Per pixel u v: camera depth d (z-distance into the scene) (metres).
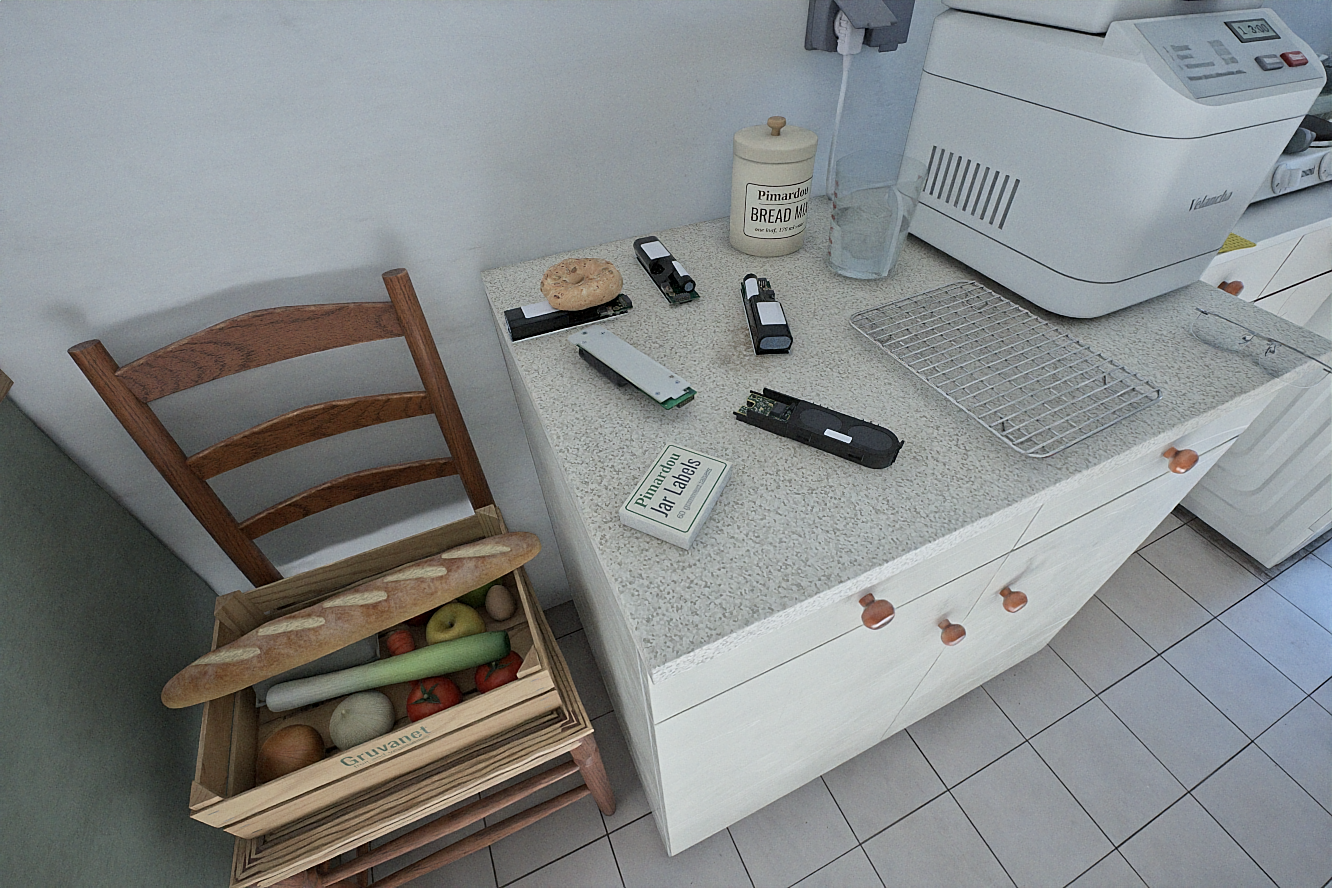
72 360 0.627
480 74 0.620
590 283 0.611
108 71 0.496
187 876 0.635
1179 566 1.364
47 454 0.640
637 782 1.073
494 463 0.989
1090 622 1.271
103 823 0.552
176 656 0.751
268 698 0.680
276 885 0.645
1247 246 0.760
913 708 0.931
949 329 0.626
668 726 0.491
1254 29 0.519
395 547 0.797
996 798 1.030
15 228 0.535
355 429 0.775
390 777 0.668
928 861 0.966
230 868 0.710
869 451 0.471
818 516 0.446
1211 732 1.091
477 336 0.822
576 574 0.846
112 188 0.549
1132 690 1.158
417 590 0.690
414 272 0.728
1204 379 0.552
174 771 0.674
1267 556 1.320
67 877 0.494
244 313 0.673
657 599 0.399
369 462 0.881
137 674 0.669
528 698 0.739
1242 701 1.130
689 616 0.388
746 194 0.714
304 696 0.683
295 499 0.788
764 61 0.739
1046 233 0.594
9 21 0.450
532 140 0.686
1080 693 1.159
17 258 0.550
